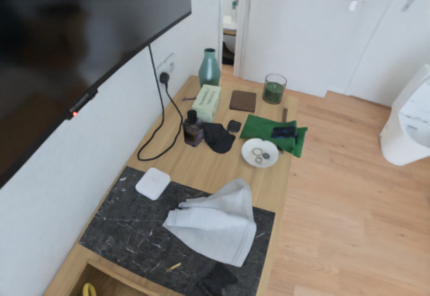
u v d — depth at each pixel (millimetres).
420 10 1506
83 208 506
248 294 422
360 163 1656
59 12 240
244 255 473
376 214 1363
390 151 1593
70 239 475
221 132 694
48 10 227
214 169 632
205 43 1015
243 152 643
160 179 589
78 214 490
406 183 1520
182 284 437
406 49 1706
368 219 1343
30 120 249
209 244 490
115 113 544
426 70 1345
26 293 373
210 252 478
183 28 754
